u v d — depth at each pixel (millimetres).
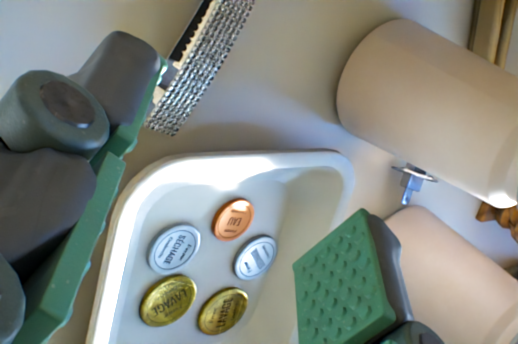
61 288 76
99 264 262
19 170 90
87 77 114
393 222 353
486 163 236
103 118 104
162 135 249
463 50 265
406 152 268
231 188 278
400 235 347
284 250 316
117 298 267
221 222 281
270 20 252
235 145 273
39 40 204
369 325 130
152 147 249
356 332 131
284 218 308
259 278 318
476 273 323
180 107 232
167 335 300
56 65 211
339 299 141
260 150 259
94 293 267
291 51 266
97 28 213
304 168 291
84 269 81
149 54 128
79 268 80
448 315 321
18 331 75
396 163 345
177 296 287
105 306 246
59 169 91
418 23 288
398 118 262
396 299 133
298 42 266
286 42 262
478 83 245
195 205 271
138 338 289
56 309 74
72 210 86
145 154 249
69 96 101
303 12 260
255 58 257
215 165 244
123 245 237
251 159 253
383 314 128
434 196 383
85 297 266
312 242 312
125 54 124
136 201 231
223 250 294
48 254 86
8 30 197
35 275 86
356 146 319
